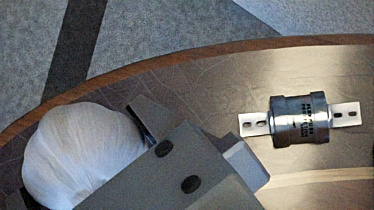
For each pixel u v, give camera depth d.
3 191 0.596
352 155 0.588
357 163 0.588
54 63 1.358
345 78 0.591
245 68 0.594
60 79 1.356
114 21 1.358
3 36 1.364
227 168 0.289
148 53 1.353
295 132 0.565
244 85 0.594
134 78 0.597
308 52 0.593
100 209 0.312
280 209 0.588
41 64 1.359
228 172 0.287
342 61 0.592
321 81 0.592
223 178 0.286
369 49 0.592
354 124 0.573
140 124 0.399
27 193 0.414
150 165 0.315
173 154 0.312
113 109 0.596
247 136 0.592
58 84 1.356
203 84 0.595
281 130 0.563
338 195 0.587
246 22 1.350
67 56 1.358
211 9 1.354
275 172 0.590
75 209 0.320
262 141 0.591
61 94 0.602
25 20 1.364
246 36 1.349
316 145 0.590
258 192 0.589
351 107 0.573
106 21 1.359
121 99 0.596
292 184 0.589
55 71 1.357
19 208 0.402
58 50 1.359
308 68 0.593
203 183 0.290
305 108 0.564
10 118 1.356
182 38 1.353
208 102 0.594
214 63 0.595
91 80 0.600
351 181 0.587
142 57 1.353
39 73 1.358
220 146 0.345
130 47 1.355
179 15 1.355
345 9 0.868
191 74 0.595
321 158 0.589
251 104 0.593
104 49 1.356
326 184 0.588
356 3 0.865
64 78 1.356
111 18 1.359
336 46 0.593
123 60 1.354
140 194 0.305
